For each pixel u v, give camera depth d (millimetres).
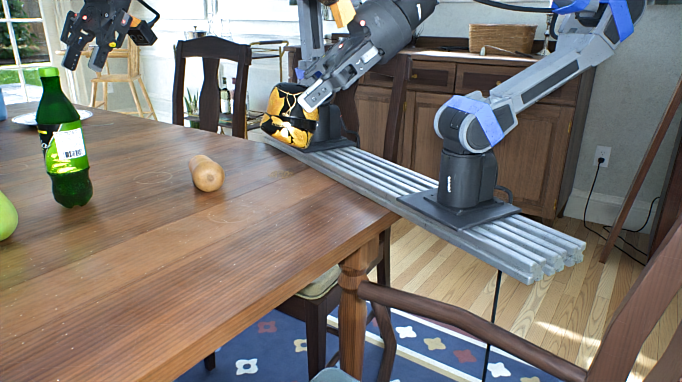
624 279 2049
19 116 1389
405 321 1738
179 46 1867
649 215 2447
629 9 665
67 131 736
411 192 802
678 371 292
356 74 527
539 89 682
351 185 883
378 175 877
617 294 1936
